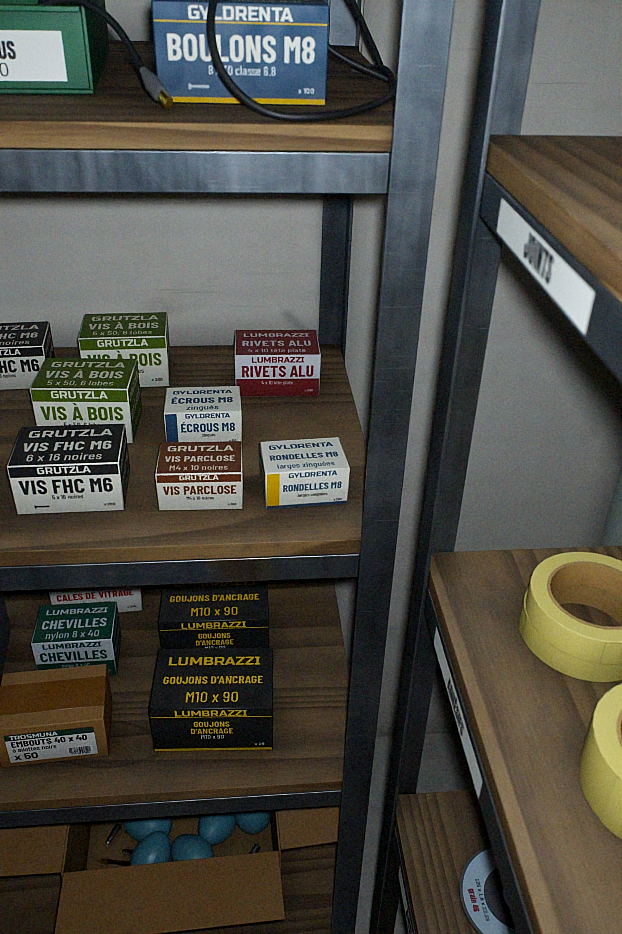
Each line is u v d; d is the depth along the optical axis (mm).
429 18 551
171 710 997
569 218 427
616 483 1364
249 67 625
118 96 653
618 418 1293
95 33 697
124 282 1097
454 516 768
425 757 1635
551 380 1243
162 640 1136
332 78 758
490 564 776
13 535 790
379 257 1111
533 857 534
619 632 637
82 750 1017
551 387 1250
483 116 551
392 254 640
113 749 1039
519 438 1297
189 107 625
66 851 1147
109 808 997
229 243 1081
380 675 905
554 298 446
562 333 1201
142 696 1111
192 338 1151
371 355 1192
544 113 1028
